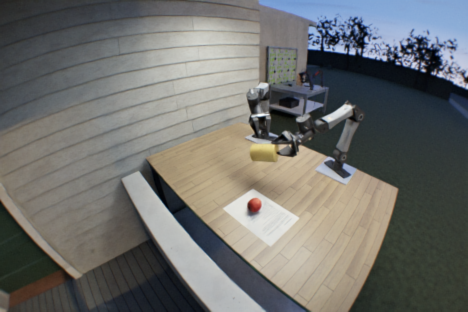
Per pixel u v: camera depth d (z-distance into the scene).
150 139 1.329
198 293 0.627
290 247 0.701
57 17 0.599
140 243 1.604
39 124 0.760
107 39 0.859
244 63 1.637
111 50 0.900
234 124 1.787
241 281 1.149
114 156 1.177
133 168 1.309
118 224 1.372
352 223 0.770
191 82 1.373
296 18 4.129
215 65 1.448
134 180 1.243
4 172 0.647
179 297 1.210
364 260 0.599
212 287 0.652
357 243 0.675
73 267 1.151
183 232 0.891
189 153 1.348
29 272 0.960
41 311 0.806
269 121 0.950
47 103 0.757
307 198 0.938
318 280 0.564
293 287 0.554
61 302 0.947
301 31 4.472
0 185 0.633
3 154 0.624
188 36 1.192
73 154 0.968
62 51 0.710
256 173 1.136
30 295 0.881
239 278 1.170
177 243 0.833
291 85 4.254
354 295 0.486
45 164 0.849
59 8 0.578
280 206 0.901
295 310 0.939
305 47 4.875
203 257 0.773
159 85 1.216
